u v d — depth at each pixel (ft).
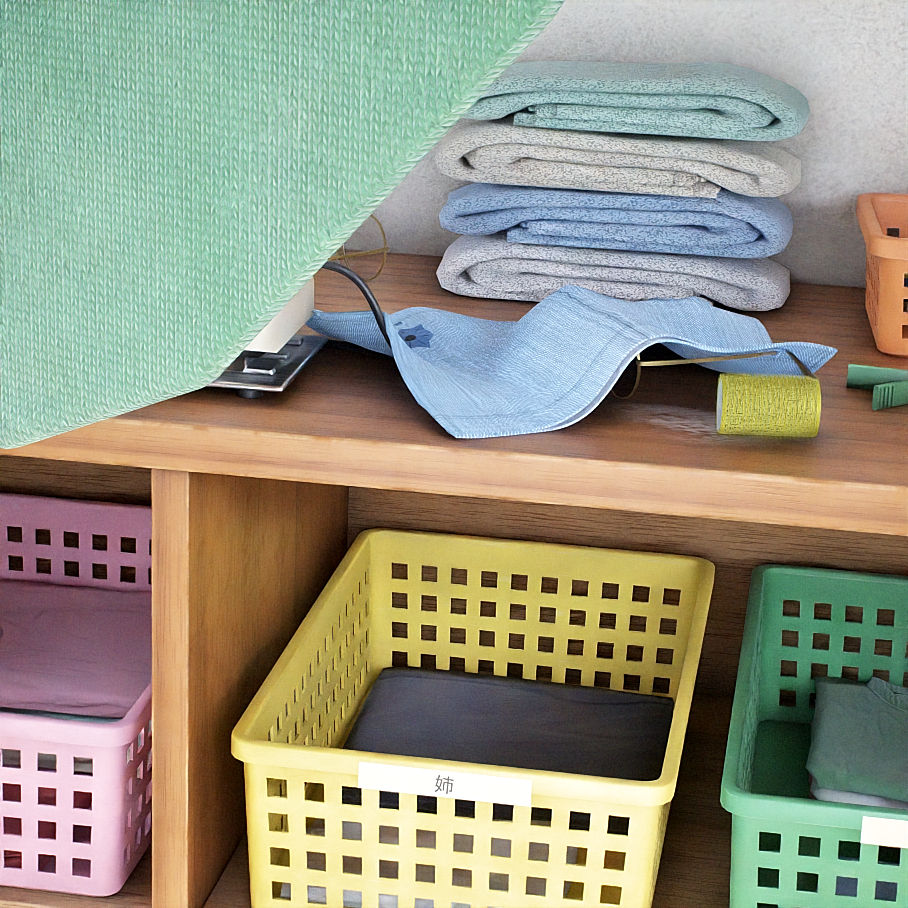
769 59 5.814
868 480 4.397
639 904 4.861
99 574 6.492
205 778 5.003
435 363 4.998
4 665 5.762
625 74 5.565
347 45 0.568
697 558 6.045
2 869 5.094
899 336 5.249
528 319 5.028
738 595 6.192
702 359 4.787
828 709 5.744
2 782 5.025
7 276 0.662
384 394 4.830
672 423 4.707
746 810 4.712
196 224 0.613
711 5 5.800
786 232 5.528
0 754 4.996
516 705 6.015
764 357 4.884
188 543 4.701
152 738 4.842
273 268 0.600
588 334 4.809
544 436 4.589
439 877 4.913
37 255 0.653
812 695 6.238
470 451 4.491
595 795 4.757
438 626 6.198
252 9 0.584
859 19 5.749
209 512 4.842
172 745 4.837
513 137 5.525
